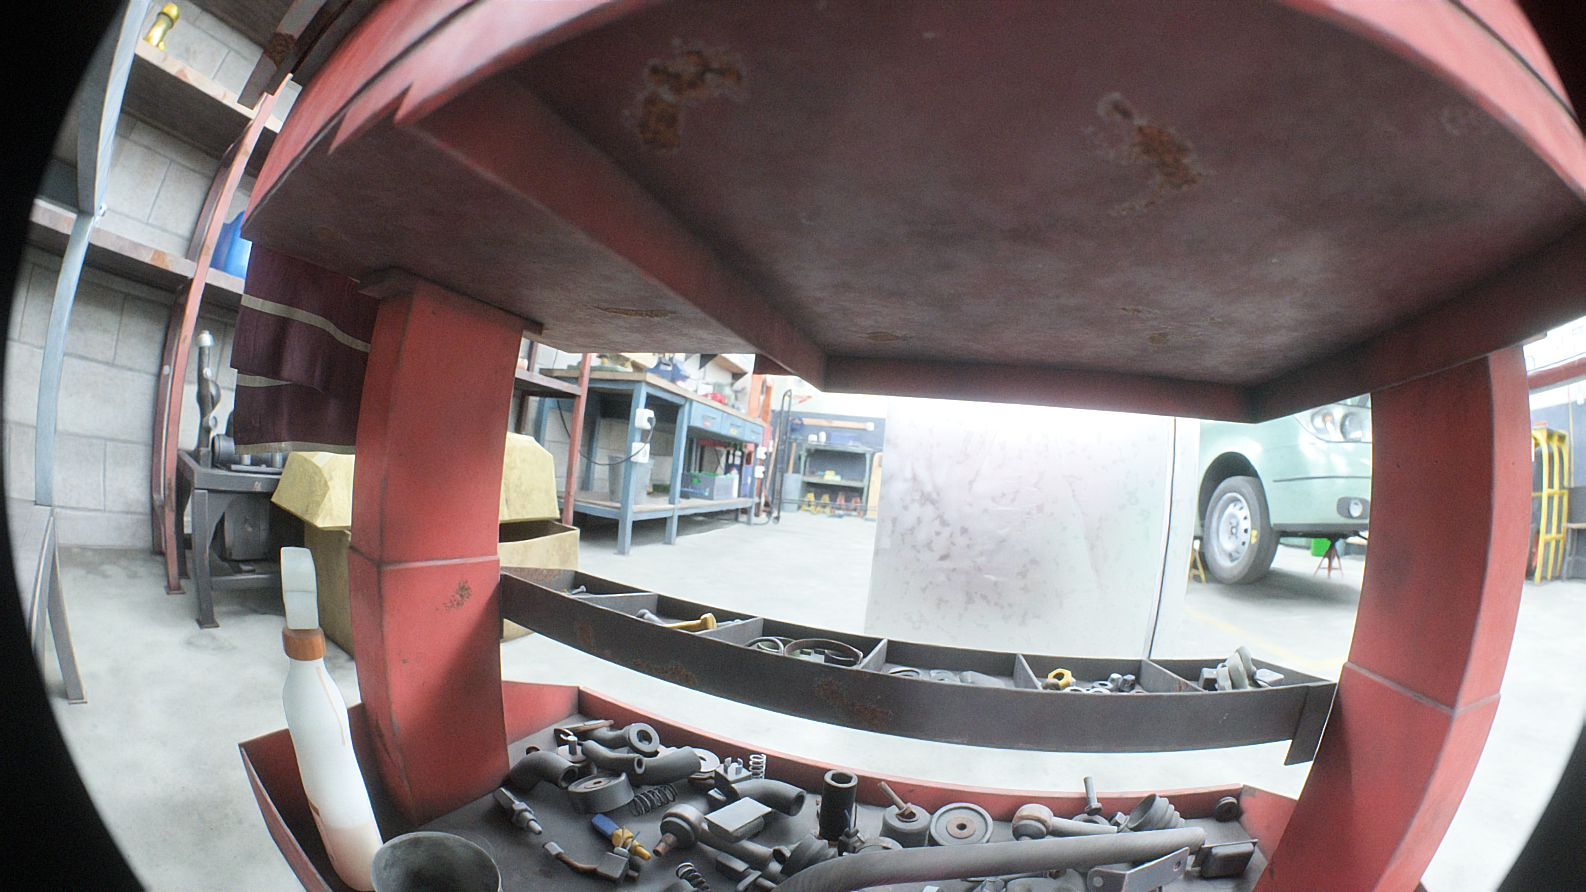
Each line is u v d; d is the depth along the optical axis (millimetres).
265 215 163
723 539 3301
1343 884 98
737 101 136
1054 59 101
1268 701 222
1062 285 246
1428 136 54
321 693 190
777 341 352
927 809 432
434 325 316
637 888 278
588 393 2870
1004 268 238
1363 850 100
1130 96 105
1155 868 262
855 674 305
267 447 249
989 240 212
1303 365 274
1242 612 1728
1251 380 342
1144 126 115
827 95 131
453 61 80
